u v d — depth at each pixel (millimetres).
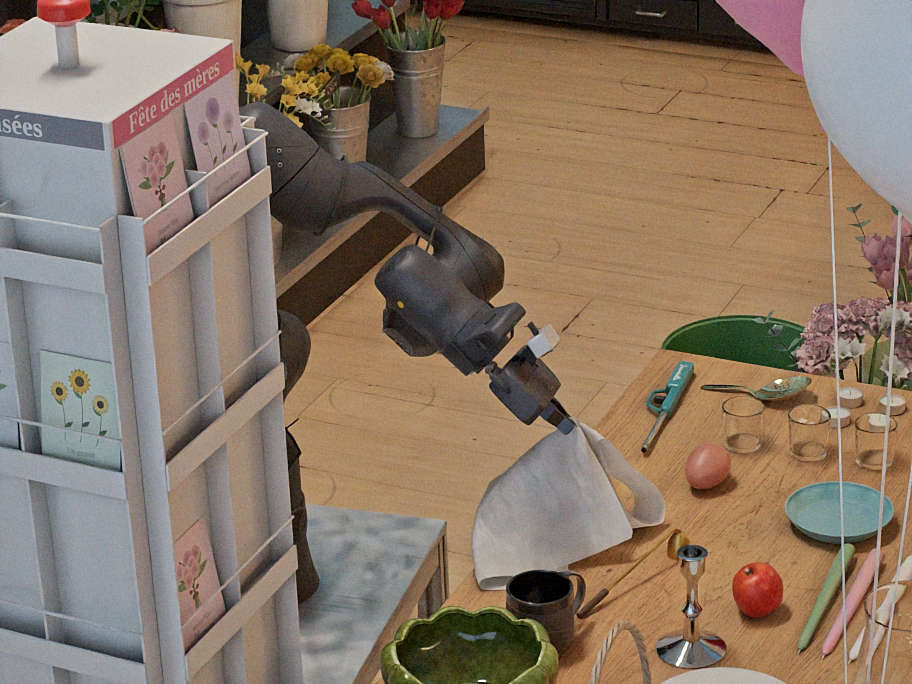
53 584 2982
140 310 2763
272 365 3065
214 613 3035
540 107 7020
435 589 3783
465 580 3321
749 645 3157
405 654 3083
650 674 2846
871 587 3267
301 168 3344
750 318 4832
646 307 5854
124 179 2726
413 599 3646
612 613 3236
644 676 2846
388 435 5341
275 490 3144
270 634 3225
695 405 3736
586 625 3213
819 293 5890
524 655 3087
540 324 5793
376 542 3720
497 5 7600
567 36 7540
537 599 3195
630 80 7189
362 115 5984
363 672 3435
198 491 2990
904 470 3539
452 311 3304
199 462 2905
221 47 2876
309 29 6162
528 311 5856
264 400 3030
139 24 5763
